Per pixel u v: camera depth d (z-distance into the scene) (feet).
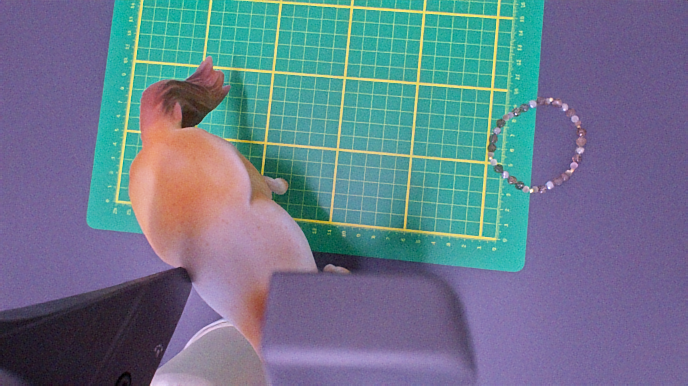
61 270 0.938
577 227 0.886
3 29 0.979
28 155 0.958
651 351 0.863
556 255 0.884
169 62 0.945
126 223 0.928
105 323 0.357
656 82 0.895
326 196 0.909
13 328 0.269
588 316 0.874
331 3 0.933
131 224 0.927
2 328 0.261
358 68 0.922
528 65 0.903
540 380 0.871
